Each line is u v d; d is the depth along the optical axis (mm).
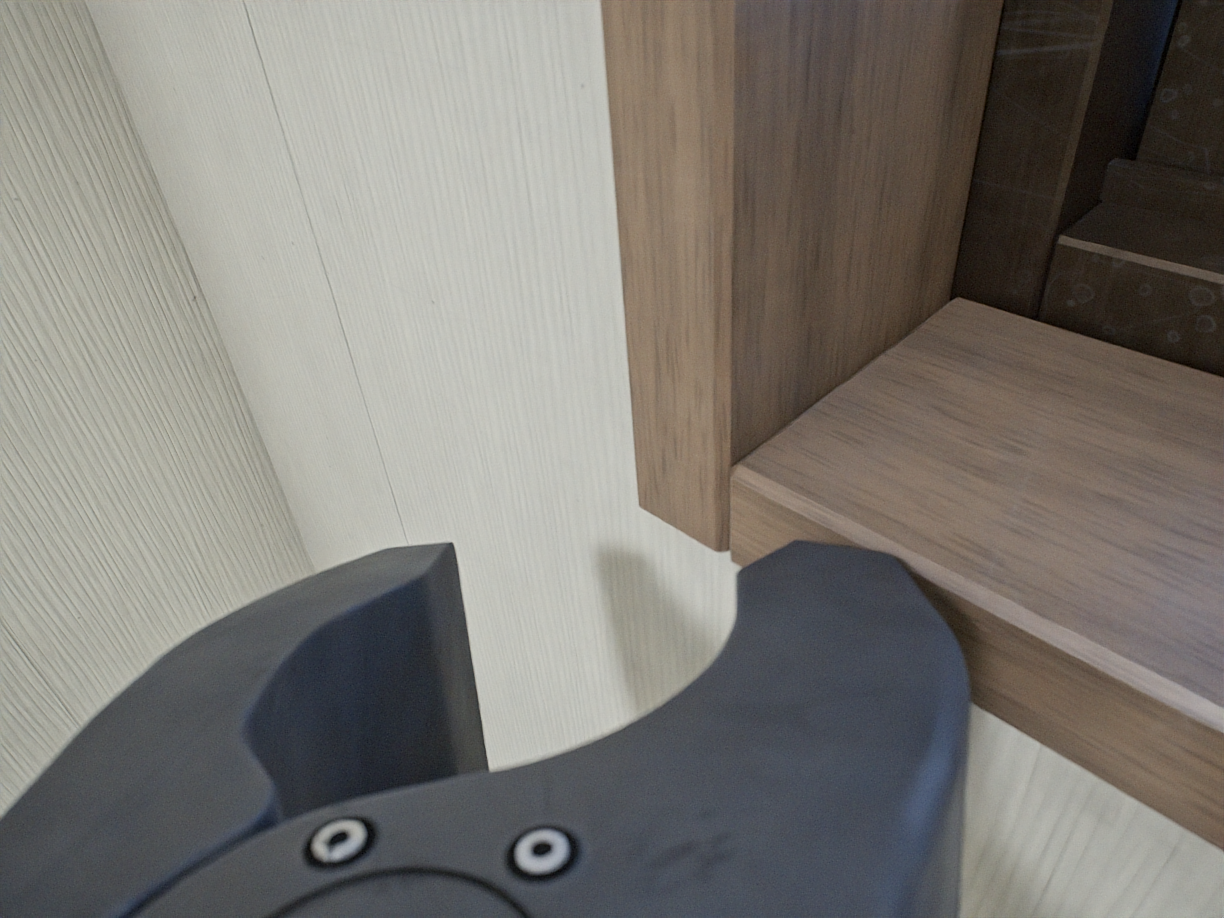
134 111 329
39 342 343
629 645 249
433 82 185
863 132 147
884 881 60
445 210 206
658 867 62
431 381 258
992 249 190
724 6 113
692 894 60
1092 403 164
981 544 138
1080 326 185
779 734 75
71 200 331
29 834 71
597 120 155
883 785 68
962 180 181
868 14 134
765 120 127
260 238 300
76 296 346
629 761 73
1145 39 173
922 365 178
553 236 181
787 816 66
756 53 120
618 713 279
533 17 154
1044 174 175
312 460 386
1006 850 173
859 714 77
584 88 154
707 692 82
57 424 360
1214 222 178
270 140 256
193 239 354
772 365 156
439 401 261
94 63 319
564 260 182
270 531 455
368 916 60
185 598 435
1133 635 122
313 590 120
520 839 66
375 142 214
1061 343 181
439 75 182
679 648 229
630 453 200
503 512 266
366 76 202
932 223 179
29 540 370
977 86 169
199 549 429
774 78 125
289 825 69
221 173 297
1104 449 153
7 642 381
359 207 237
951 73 160
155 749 80
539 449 230
